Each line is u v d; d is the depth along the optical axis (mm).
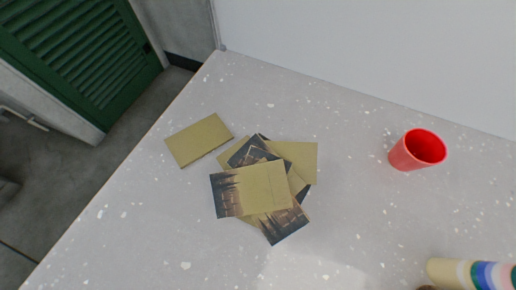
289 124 635
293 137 615
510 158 598
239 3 609
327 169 570
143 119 1693
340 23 542
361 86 679
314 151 495
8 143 1566
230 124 631
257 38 687
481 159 595
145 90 1834
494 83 513
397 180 560
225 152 517
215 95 681
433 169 577
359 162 582
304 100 680
